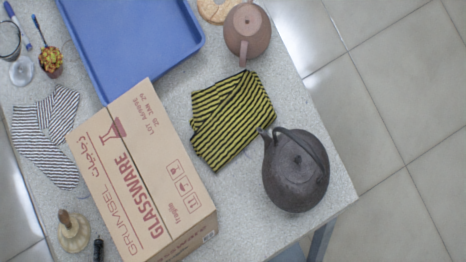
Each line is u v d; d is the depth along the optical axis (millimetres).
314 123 2040
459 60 2976
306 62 2973
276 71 2077
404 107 2926
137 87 1873
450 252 2782
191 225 1786
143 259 1765
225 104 2040
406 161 2872
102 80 2067
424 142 2891
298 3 3038
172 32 2103
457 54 2983
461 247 2787
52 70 2011
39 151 2018
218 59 2087
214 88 2053
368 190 2843
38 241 2794
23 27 2113
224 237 1962
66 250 1947
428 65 2971
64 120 2038
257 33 2000
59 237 1951
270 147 1914
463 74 2961
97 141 1838
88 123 1849
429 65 2971
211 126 2024
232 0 2122
